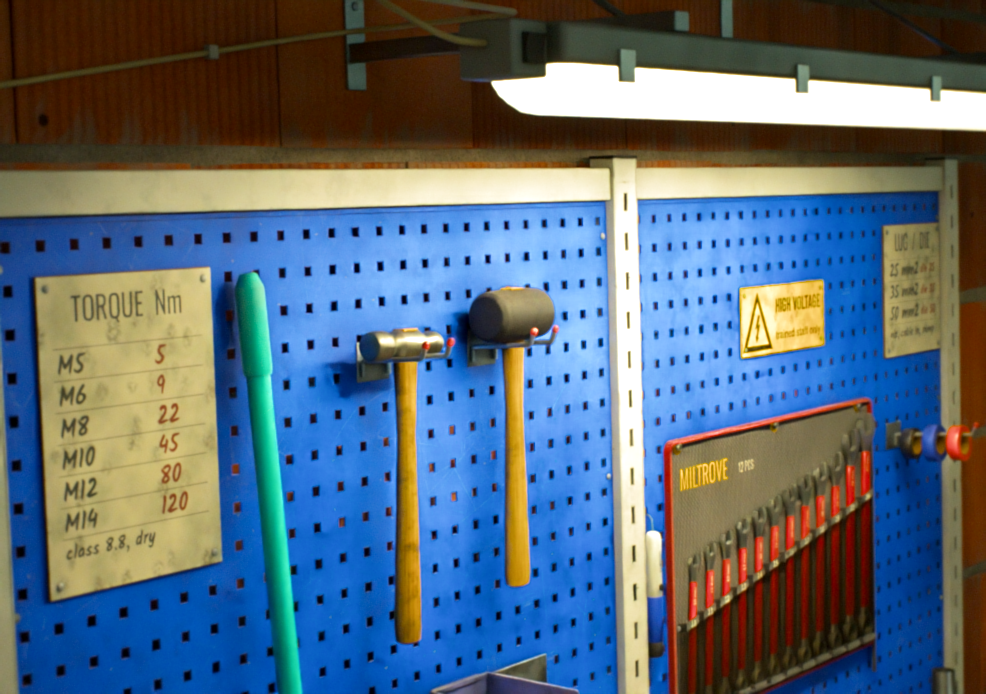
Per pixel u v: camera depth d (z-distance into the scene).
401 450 1.962
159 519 1.754
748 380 2.641
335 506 1.955
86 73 1.725
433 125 2.142
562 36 1.623
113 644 1.718
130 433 1.723
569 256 2.284
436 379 2.084
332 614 1.956
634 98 1.734
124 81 1.774
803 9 2.845
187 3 1.836
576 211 2.294
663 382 2.462
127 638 1.731
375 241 1.997
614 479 2.370
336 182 1.934
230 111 1.886
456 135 2.176
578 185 2.282
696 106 1.831
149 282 1.738
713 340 2.562
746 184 2.608
